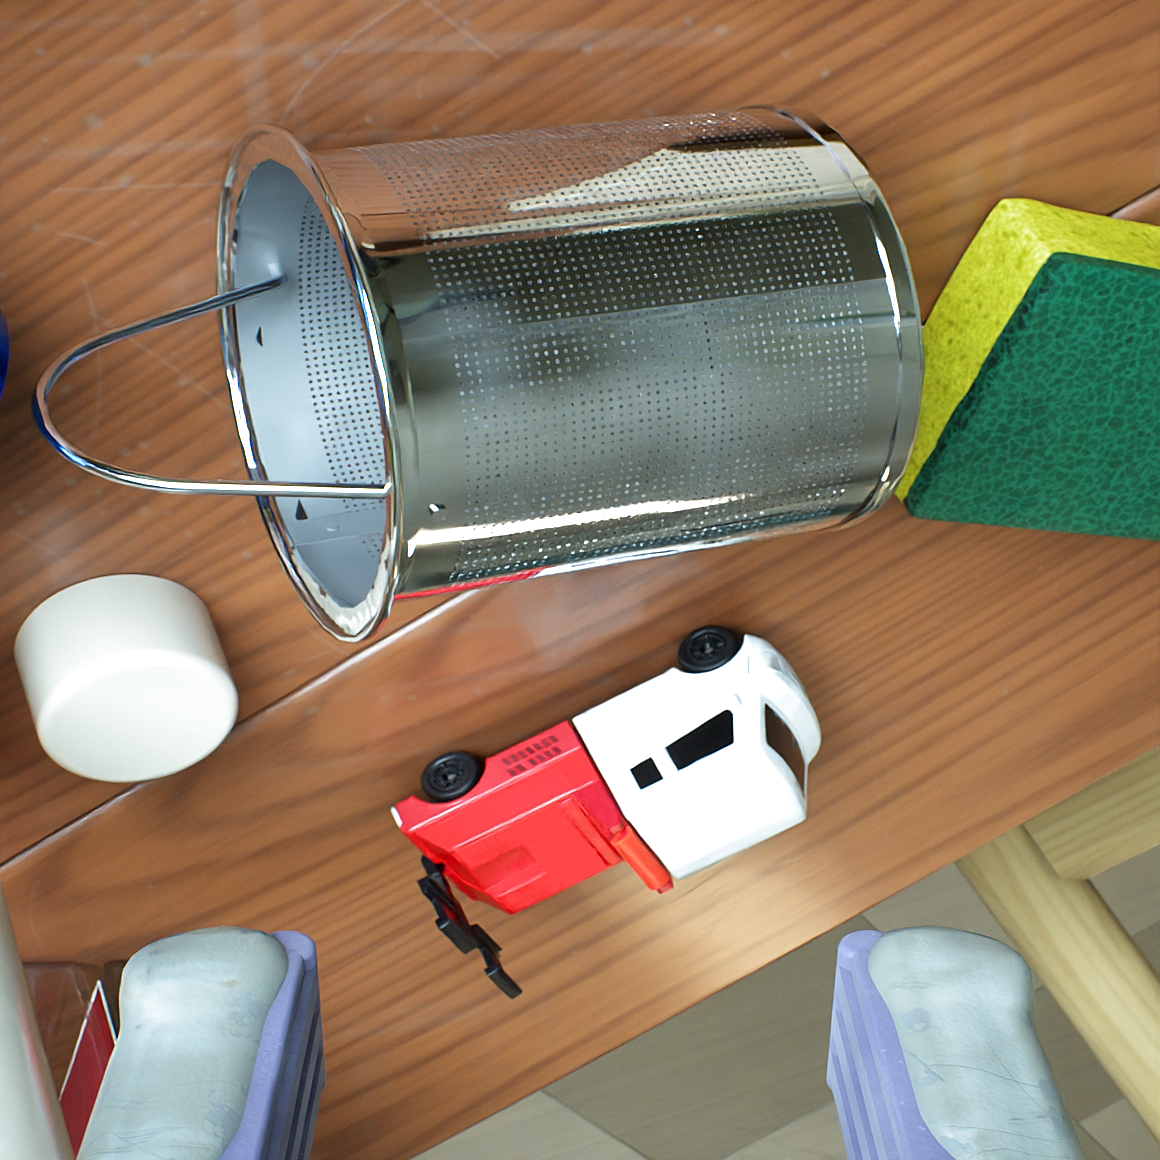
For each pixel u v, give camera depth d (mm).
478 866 414
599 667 422
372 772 421
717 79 338
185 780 406
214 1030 152
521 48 322
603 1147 1987
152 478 283
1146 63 363
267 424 337
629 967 494
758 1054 1961
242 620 383
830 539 418
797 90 344
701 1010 1879
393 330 275
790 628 432
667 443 293
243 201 316
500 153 296
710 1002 1875
